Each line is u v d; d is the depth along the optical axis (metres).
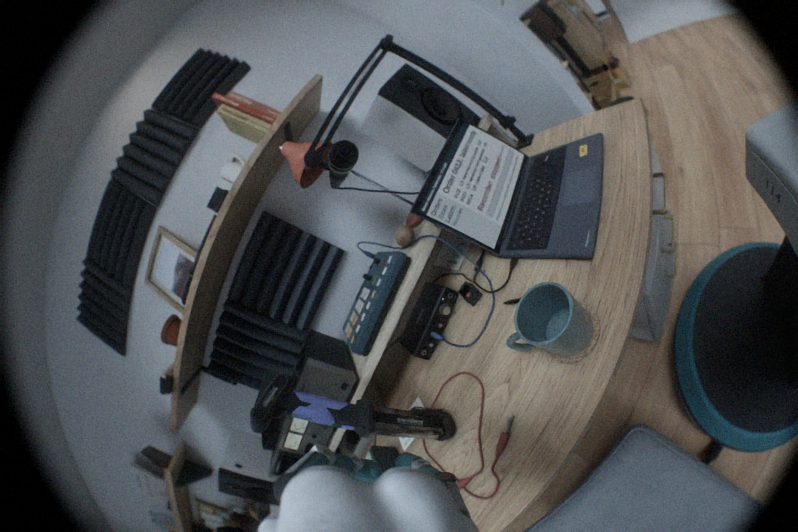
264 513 0.532
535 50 0.567
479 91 0.873
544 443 0.234
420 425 0.349
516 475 0.235
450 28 0.592
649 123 0.730
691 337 0.322
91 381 0.297
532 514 0.564
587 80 0.962
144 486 0.327
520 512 0.192
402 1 0.505
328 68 0.611
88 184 0.264
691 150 0.499
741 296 0.205
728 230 0.344
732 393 0.158
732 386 0.165
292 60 0.549
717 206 0.392
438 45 0.701
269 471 0.425
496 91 0.846
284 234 0.647
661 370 0.486
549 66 0.604
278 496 0.063
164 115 0.379
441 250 0.746
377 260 0.601
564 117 0.785
